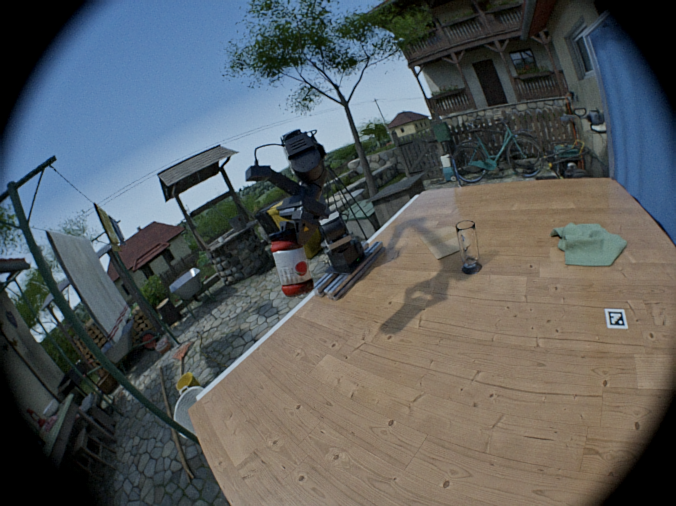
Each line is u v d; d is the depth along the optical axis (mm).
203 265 6457
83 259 1196
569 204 619
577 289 351
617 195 470
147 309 3360
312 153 401
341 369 507
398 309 617
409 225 1079
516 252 580
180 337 2879
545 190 798
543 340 321
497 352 364
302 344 640
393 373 442
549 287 411
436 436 281
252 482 277
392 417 350
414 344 488
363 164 4695
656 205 251
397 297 664
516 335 370
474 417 279
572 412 176
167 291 5744
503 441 214
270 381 542
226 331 2553
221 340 2403
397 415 350
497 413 262
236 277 3879
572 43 981
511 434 216
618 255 311
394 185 2989
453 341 445
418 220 1089
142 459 929
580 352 245
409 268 769
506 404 266
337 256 838
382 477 247
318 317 731
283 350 644
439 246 800
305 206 416
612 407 126
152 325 3179
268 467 309
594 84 919
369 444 314
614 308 245
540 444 172
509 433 220
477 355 384
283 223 494
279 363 597
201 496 700
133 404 1656
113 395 1898
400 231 1060
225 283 4042
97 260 1590
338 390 453
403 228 1076
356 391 435
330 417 395
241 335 2356
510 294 468
